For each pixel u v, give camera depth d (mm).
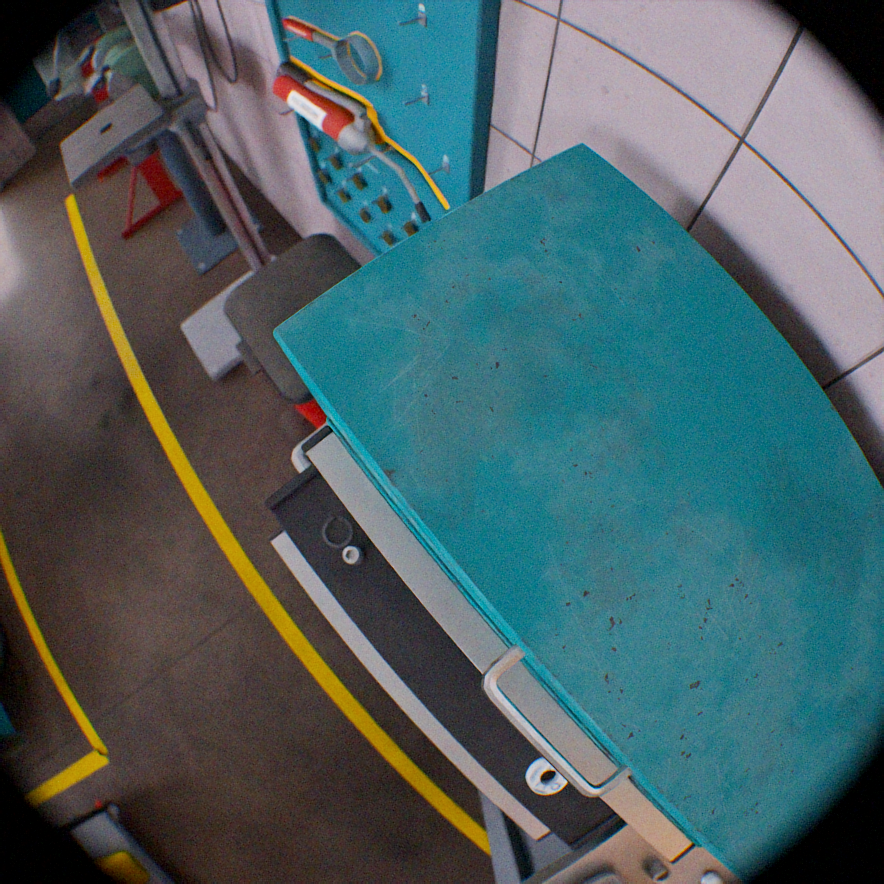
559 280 315
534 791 521
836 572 256
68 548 1535
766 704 234
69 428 1670
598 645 253
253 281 1133
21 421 1684
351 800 1305
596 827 506
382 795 1313
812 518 268
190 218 1934
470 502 277
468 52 412
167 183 1858
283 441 1644
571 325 306
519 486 279
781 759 220
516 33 373
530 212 331
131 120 767
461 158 585
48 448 1647
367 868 1216
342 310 310
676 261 321
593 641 254
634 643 252
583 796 528
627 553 267
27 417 1688
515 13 350
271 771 1330
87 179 752
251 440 1647
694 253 323
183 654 1442
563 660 251
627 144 387
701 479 278
